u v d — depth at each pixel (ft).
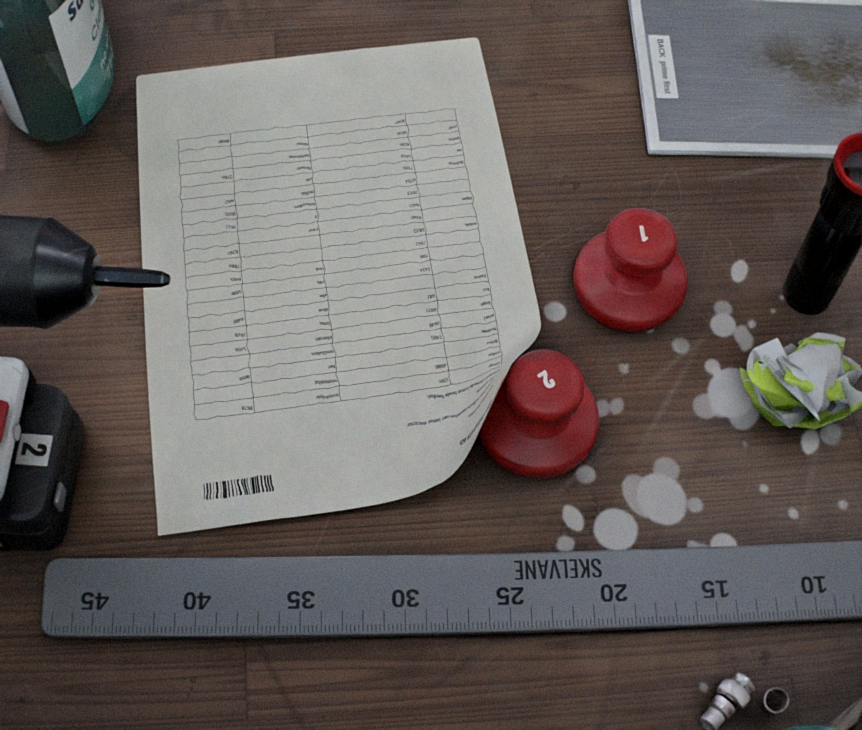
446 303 2.303
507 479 2.151
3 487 1.906
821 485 2.150
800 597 2.038
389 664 2.004
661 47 2.574
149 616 2.013
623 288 2.251
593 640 2.024
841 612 2.026
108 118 2.493
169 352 2.249
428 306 2.300
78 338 2.265
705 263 2.352
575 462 2.124
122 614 2.014
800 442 2.187
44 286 1.470
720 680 1.994
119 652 2.005
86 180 2.424
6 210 2.391
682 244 2.370
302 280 2.322
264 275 2.326
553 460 2.115
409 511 2.123
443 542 2.098
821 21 2.621
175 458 2.157
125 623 2.007
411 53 2.572
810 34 2.603
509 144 2.471
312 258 2.344
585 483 2.149
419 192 2.414
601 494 2.140
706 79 2.538
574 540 2.102
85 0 2.254
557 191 2.421
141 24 2.608
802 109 2.508
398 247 2.356
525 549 2.094
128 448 2.168
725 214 2.403
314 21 2.613
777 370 2.142
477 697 1.981
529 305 2.291
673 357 2.260
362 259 2.344
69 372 2.234
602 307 2.252
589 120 2.501
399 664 2.004
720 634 2.029
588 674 1.999
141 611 2.017
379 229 2.374
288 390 2.220
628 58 2.577
